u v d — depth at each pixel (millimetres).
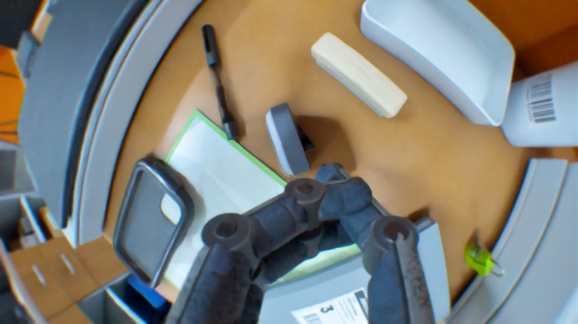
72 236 150
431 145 176
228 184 193
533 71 144
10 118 868
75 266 596
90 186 165
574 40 70
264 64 189
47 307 327
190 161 196
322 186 81
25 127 137
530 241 110
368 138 182
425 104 176
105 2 113
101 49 113
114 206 213
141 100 203
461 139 172
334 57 153
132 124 206
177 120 199
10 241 467
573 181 81
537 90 97
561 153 147
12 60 693
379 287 53
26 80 234
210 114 195
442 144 175
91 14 115
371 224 75
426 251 155
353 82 157
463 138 172
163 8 145
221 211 194
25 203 556
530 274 92
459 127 172
